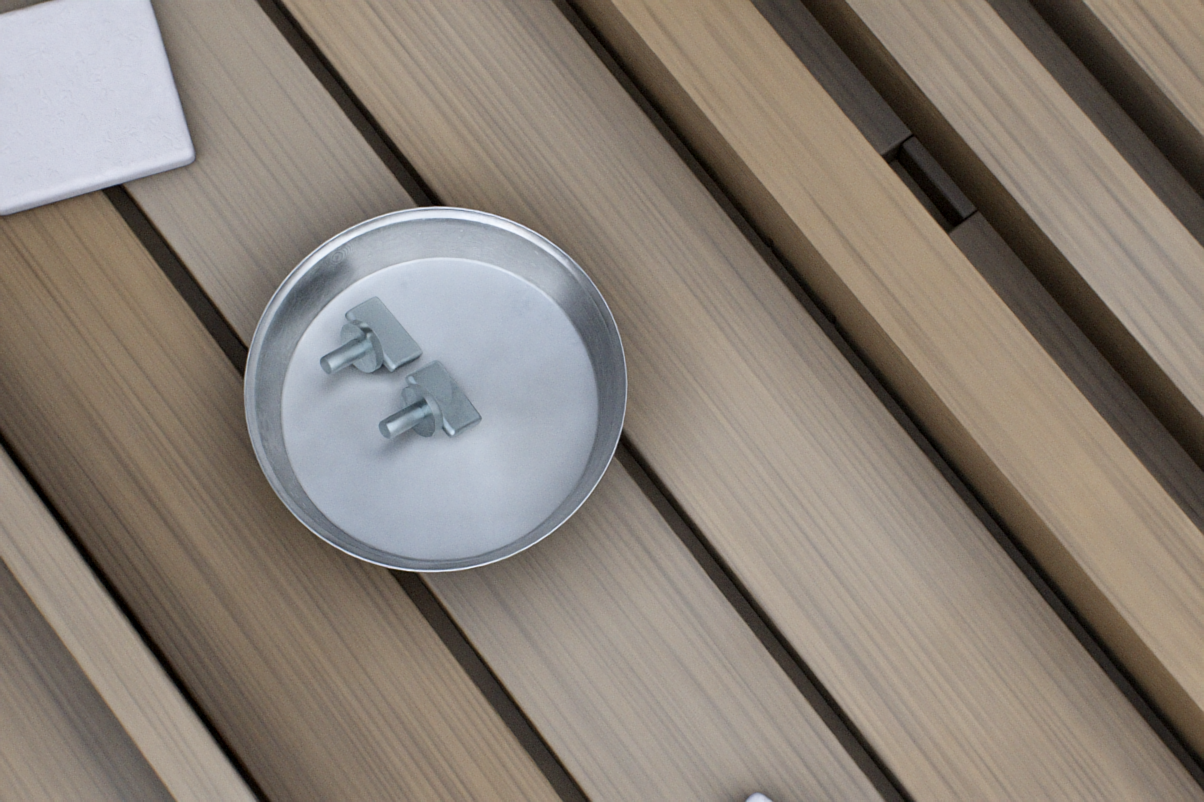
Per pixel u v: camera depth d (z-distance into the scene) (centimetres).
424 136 120.0
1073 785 111.9
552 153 119.7
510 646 113.7
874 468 115.6
